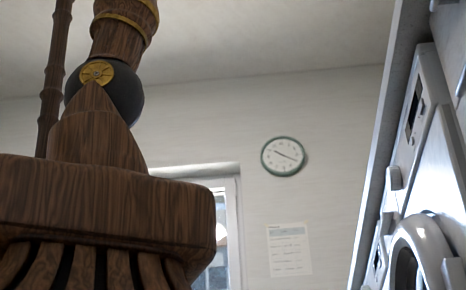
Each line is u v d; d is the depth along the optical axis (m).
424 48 1.043
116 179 0.956
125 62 1.218
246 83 3.908
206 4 3.428
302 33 3.650
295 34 3.654
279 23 3.574
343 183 3.473
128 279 0.868
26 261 0.853
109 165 1.025
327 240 3.300
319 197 3.439
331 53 3.804
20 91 3.953
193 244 0.950
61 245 0.873
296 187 3.485
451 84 0.942
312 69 3.917
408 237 1.038
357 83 3.834
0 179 0.885
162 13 3.467
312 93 3.823
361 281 1.974
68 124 1.073
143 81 3.932
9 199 0.874
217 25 3.563
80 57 3.725
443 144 0.958
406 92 1.149
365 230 1.676
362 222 1.638
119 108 1.149
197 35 3.621
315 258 3.252
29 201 0.884
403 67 1.133
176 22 3.528
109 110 1.098
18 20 3.457
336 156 3.570
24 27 3.502
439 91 0.993
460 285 0.877
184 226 0.957
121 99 1.149
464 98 0.889
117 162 1.035
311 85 3.856
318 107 3.763
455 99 0.930
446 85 0.998
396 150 1.272
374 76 3.852
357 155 3.562
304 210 3.405
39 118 1.326
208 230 0.971
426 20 1.038
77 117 1.074
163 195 0.972
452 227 0.950
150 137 3.750
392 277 1.227
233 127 3.738
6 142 3.821
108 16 1.243
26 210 0.876
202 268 0.980
